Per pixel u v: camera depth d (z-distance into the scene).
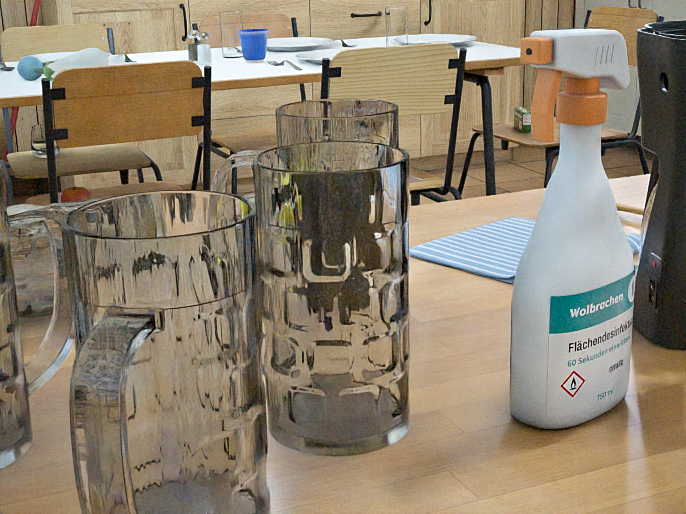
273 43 3.226
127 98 2.246
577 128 0.697
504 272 1.055
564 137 0.705
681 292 0.848
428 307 0.974
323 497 0.652
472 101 4.881
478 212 1.294
